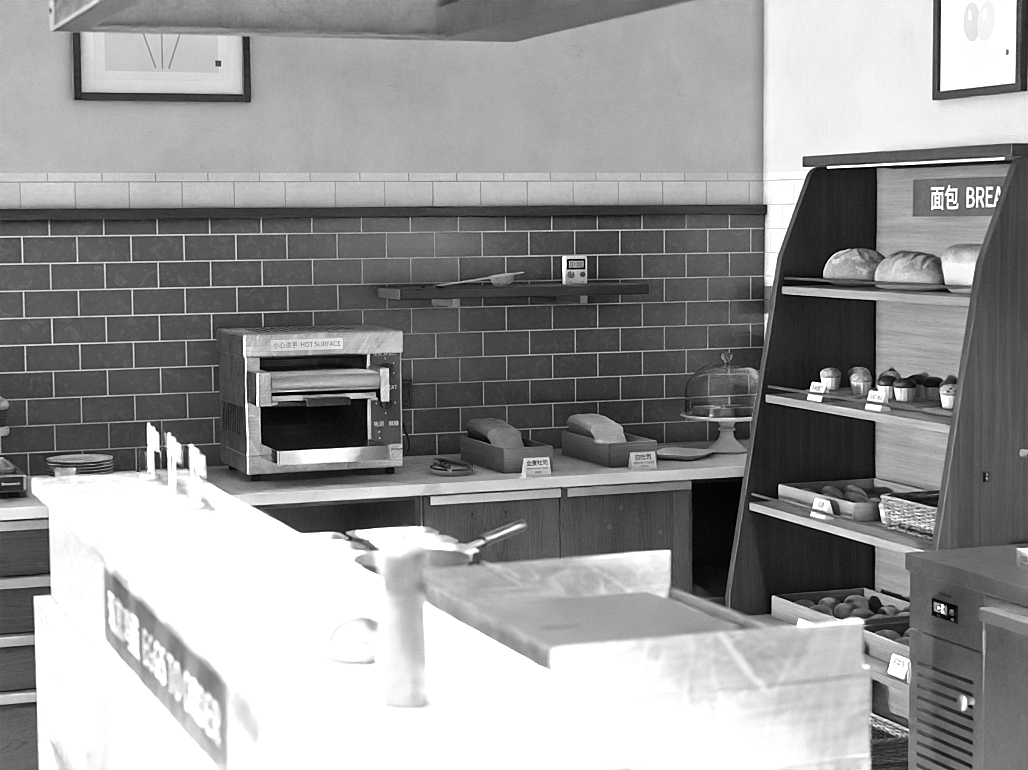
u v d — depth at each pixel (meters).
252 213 5.761
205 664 2.535
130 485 3.717
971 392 4.706
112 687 3.107
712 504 6.350
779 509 5.473
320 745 1.906
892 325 5.631
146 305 5.694
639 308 6.231
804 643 2.402
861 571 5.764
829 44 5.942
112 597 3.185
